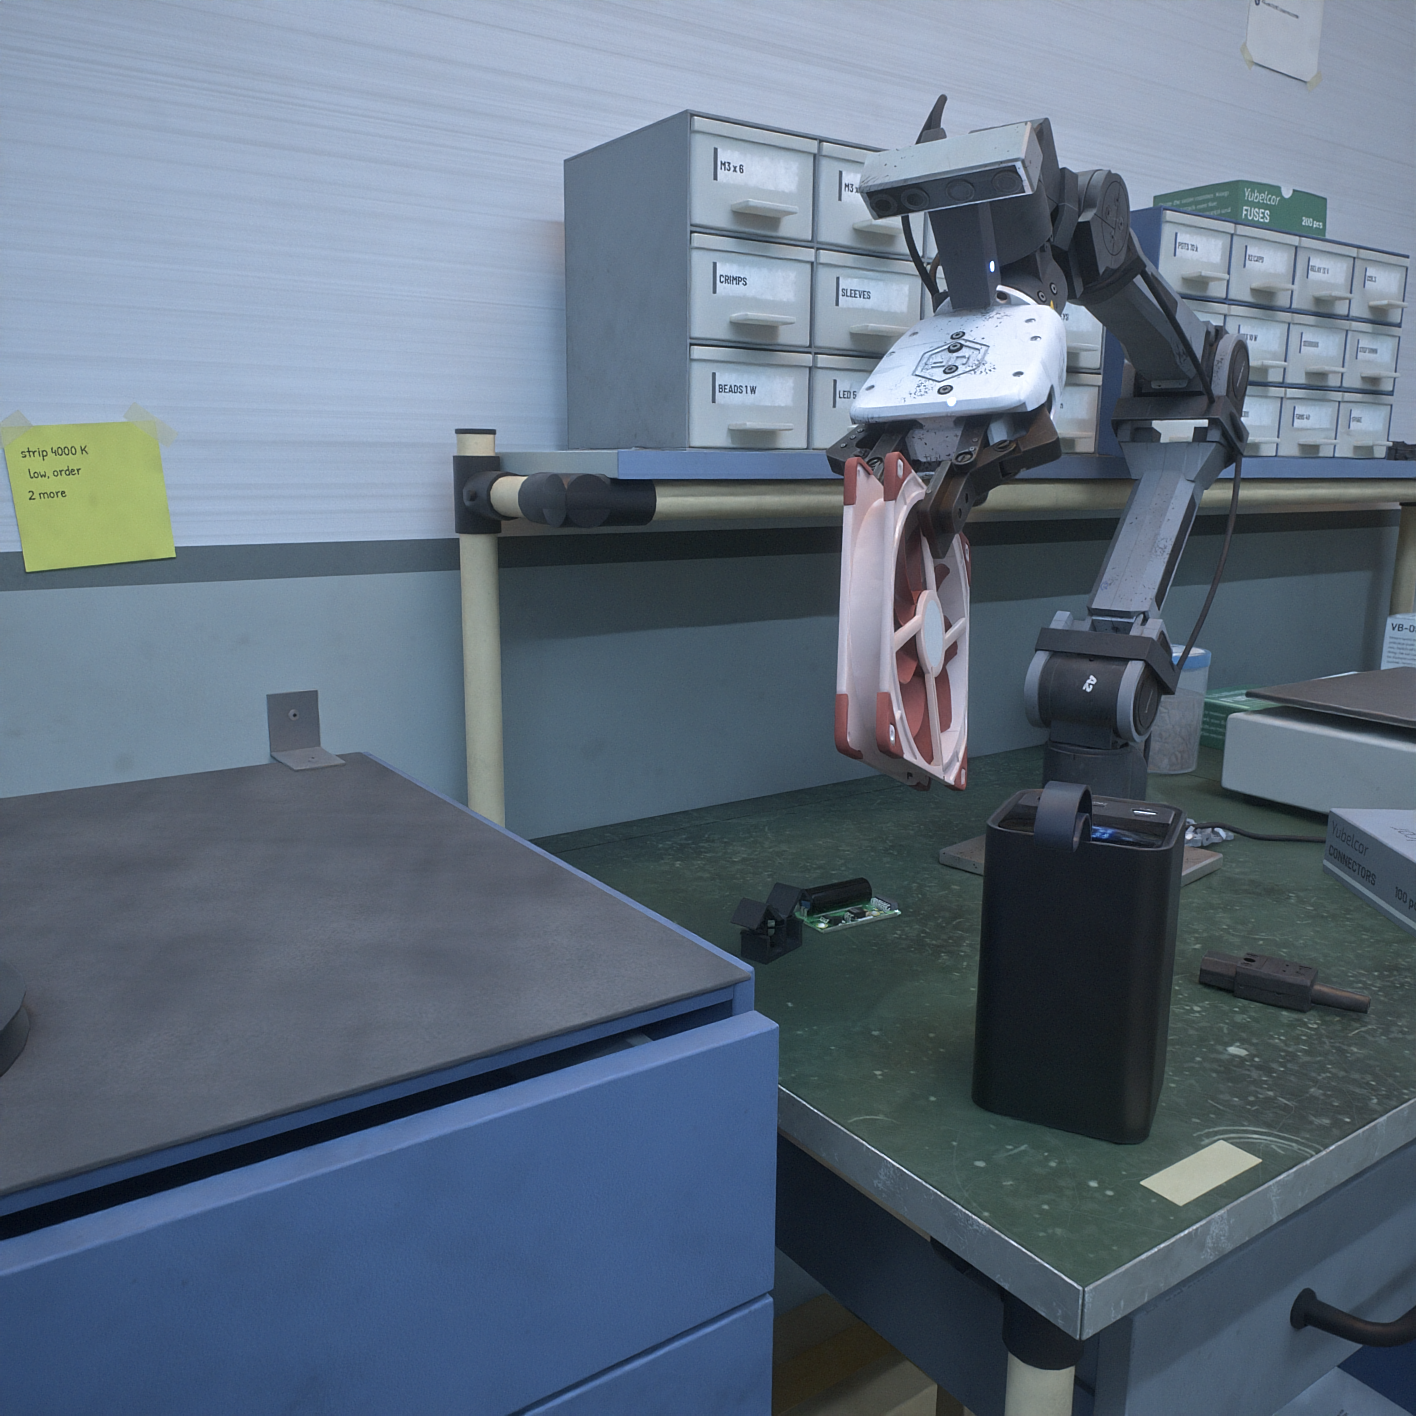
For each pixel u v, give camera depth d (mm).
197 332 813
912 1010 691
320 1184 405
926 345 675
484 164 905
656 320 826
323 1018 468
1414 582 1690
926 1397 1068
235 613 856
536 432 964
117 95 764
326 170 842
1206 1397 571
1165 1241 488
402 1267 428
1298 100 1457
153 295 794
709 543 1076
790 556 1130
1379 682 1153
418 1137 425
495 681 916
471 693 914
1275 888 895
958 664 665
